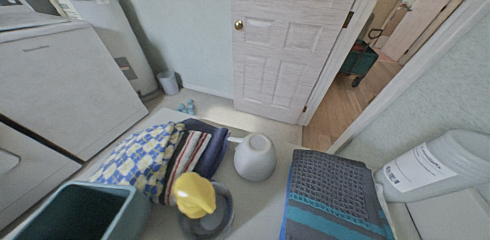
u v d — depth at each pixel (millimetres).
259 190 248
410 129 290
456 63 241
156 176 204
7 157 767
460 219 177
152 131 264
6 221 834
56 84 892
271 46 1106
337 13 856
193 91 2001
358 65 2122
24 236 130
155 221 209
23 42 746
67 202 159
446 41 254
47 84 858
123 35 1361
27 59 770
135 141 253
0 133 741
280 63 1180
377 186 216
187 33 1472
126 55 1441
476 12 222
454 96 232
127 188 159
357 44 2561
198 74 1814
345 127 1652
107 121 1223
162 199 206
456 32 242
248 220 216
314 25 933
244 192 245
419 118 278
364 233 169
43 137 900
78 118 1036
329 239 162
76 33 917
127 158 227
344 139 500
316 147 1420
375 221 178
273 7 933
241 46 1180
